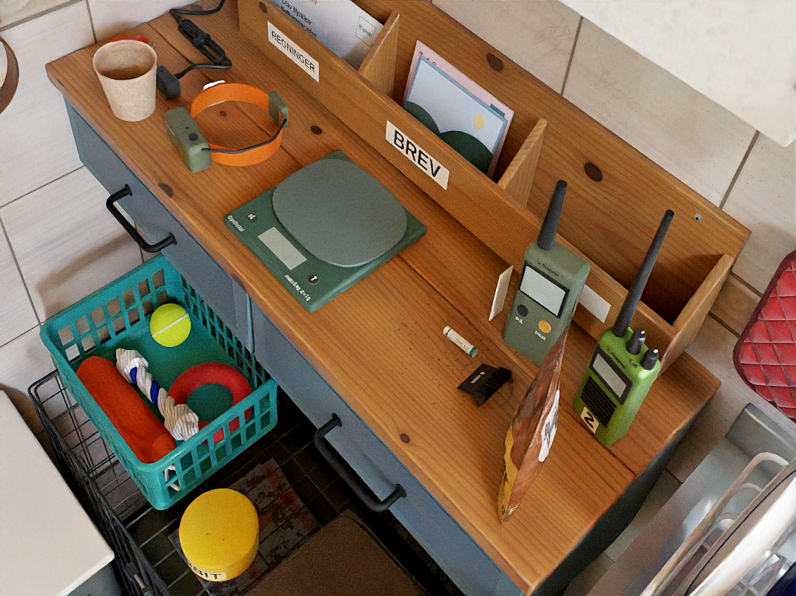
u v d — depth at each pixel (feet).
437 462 2.699
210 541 3.675
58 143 4.075
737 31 1.719
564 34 2.817
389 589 3.600
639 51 1.923
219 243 3.191
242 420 3.919
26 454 4.426
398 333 3.002
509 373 2.845
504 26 3.009
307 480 5.797
